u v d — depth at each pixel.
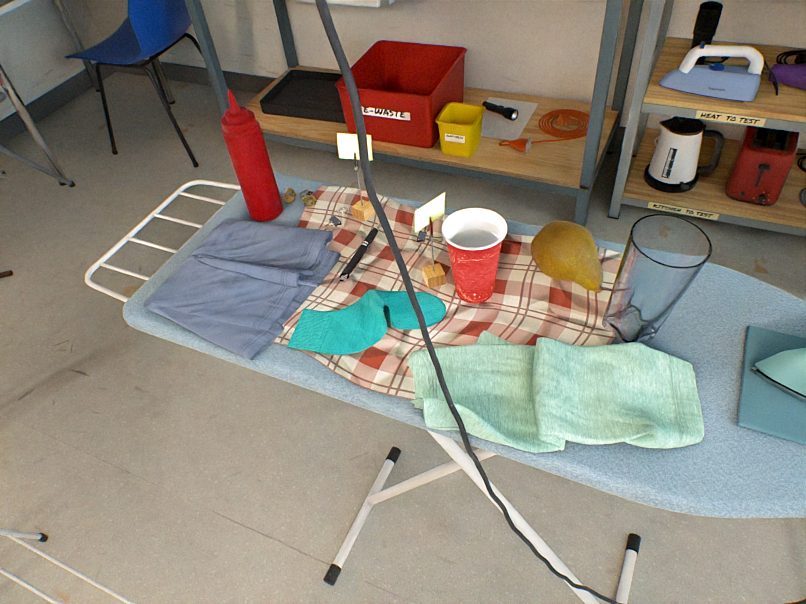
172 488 1.642
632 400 0.675
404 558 1.457
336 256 0.881
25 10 2.999
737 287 0.786
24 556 1.545
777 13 2.000
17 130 3.098
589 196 2.106
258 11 2.850
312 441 1.705
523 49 2.441
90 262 2.345
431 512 1.530
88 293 2.221
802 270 1.985
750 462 0.620
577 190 2.110
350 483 1.605
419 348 0.762
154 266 2.294
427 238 0.899
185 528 1.559
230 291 0.852
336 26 2.729
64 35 3.213
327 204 0.987
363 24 2.665
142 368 1.948
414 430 1.700
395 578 1.427
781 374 0.657
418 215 0.742
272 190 0.942
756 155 1.939
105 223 2.513
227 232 0.938
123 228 2.478
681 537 1.433
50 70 3.191
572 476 0.641
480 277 0.761
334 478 1.620
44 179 2.793
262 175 0.913
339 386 0.735
